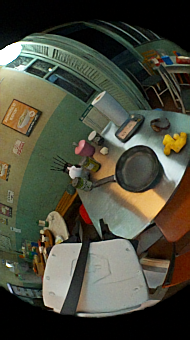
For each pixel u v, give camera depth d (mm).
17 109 757
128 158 426
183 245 361
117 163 433
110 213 395
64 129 1165
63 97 956
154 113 386
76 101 1048
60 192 1559
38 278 1328
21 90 656
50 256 66
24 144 1011
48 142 1150
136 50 672
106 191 470
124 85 880
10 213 1254
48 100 899
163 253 474
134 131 467
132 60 2086
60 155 1299
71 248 82
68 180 1525
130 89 936
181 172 225
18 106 745
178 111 832
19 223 1444
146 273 303
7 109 686
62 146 1256
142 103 1081
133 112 525
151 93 1365
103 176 531
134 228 282
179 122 260
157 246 573
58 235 658
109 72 723
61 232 640
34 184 1298
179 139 229
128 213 331
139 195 328
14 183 1135
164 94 1078
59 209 1507
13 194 1180
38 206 1487
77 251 77
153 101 1280
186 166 214
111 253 71
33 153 1118
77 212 1830
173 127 284
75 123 1188
